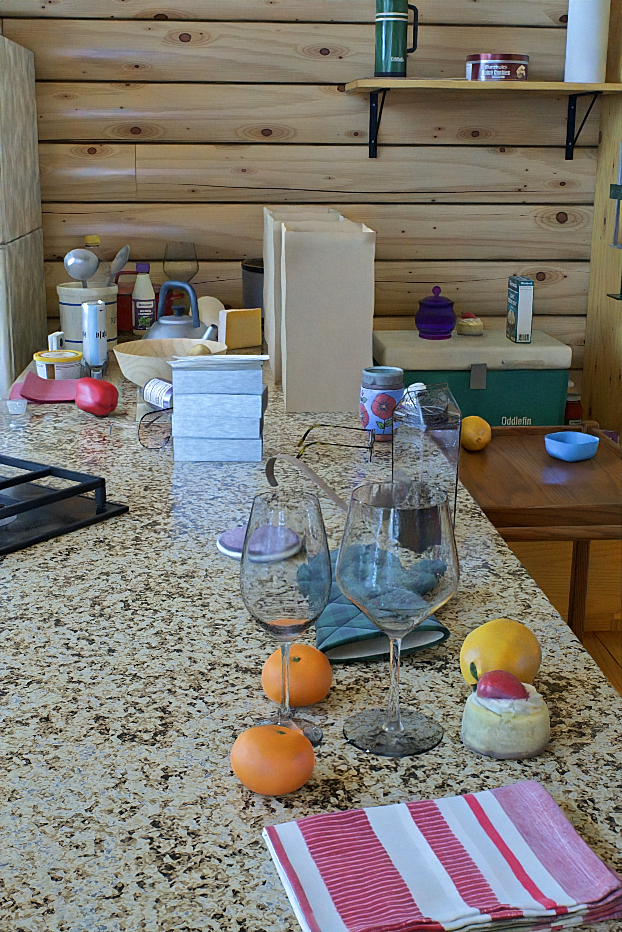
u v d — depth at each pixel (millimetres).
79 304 2996
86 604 1383
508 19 3614
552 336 3876
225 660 1236
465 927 791
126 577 1470
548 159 3730
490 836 907
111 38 3517
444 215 3749
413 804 941
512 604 1394
